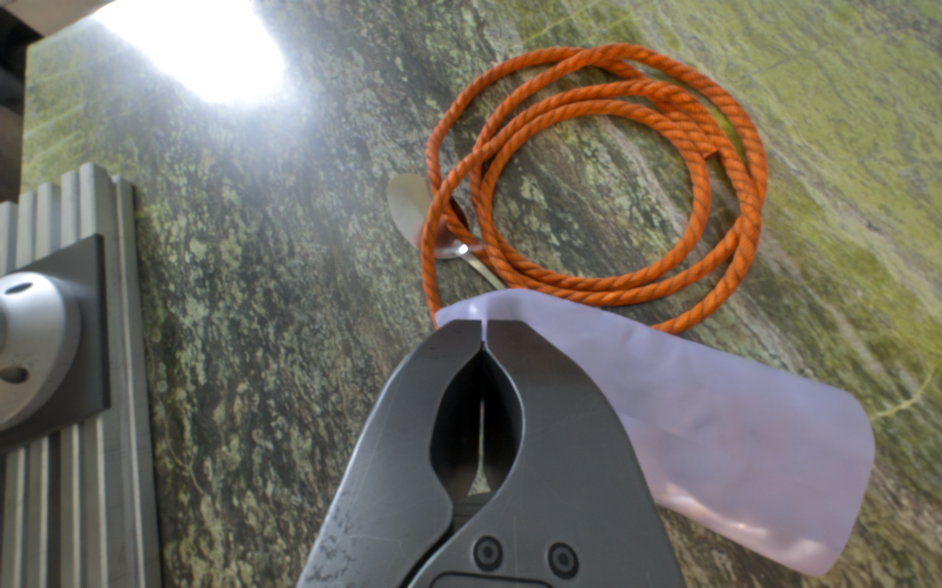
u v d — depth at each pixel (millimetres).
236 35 326
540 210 228
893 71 213
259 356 235
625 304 204
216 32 332
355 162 264
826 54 223
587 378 92
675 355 157
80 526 195
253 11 331
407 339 221
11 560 194
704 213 201
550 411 80
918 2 221
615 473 67
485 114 255
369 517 60
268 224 263
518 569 53
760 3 240
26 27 1342
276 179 273
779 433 146
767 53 230
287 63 304
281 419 221
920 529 157
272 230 261
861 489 140
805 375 179
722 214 208
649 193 219
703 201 203
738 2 244
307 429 216
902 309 180
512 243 225
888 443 167
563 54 248
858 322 182
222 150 291
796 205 202
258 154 283
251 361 235
